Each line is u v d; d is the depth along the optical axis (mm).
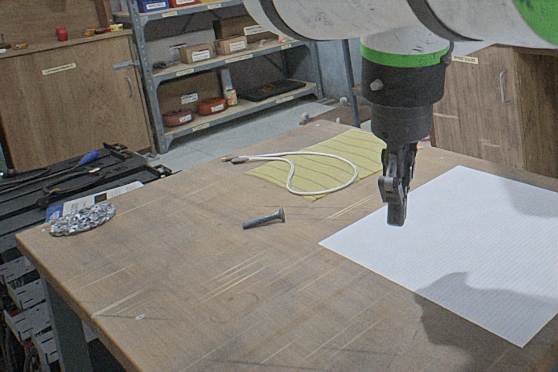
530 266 799
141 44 3844
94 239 1031
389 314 737
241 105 4455
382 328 714
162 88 4227
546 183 1034
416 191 1057
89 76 3649
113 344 761
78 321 1124
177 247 966
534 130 2592
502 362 640
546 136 2662
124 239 1017
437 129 2885
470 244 868
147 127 3917
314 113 4480
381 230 937
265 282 837
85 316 837
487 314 715
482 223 922
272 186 1153
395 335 699
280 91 4616
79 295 869
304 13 511
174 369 693
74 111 3605
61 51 3543
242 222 1022
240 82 4839
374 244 898
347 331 716
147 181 2228
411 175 745
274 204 1075
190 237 993
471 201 997
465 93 2701
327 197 1077
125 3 4097
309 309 766
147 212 1108
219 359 699
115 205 1157
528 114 2554
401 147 702
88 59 3641
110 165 2448
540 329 681
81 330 1128
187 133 4084
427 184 1080
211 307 798
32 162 3477
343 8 475
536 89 2589
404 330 706
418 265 831
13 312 1938
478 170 1117
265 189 1143
